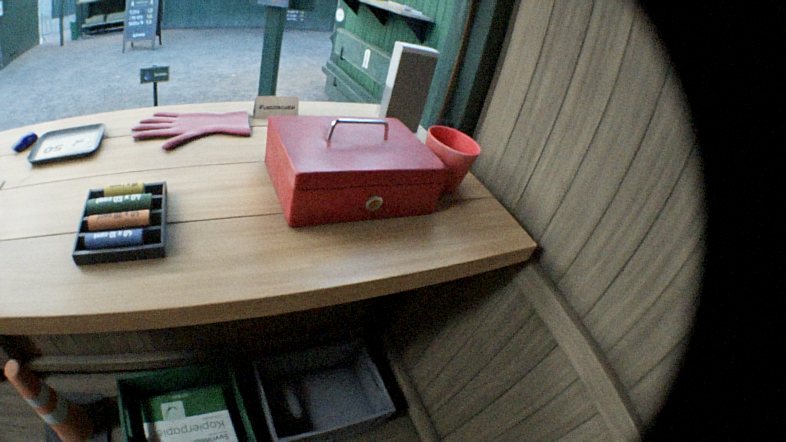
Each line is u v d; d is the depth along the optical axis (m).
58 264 0.373
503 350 0.739
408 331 1.164
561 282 0.580
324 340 1.273
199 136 0.665
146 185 0.493
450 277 0.514
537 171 0.625
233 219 0.495
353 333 1.307
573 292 0.549
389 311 1.236
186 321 0.390
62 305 0.331
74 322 0.334
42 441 0.773
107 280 0.374
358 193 0.494
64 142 0.586
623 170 0.423
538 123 0.601
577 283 0.540
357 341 1.203
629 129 0.396
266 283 0.418
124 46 4.248
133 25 4.133
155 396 1.052
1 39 3.657
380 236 0.515
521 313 0.688
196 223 0.477
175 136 0.655
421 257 0.493
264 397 0.992
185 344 1.102
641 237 0.395
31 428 0.790
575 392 0.516
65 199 0.467
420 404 1.074
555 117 0.556
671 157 0.319
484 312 0.809
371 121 0.526
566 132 0.537
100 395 0.982
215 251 0.443
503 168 0.719
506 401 0.714
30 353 0.902
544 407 0.593
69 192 0.481
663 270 0.349
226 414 1.018
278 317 1.147
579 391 0.507
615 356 0.434
